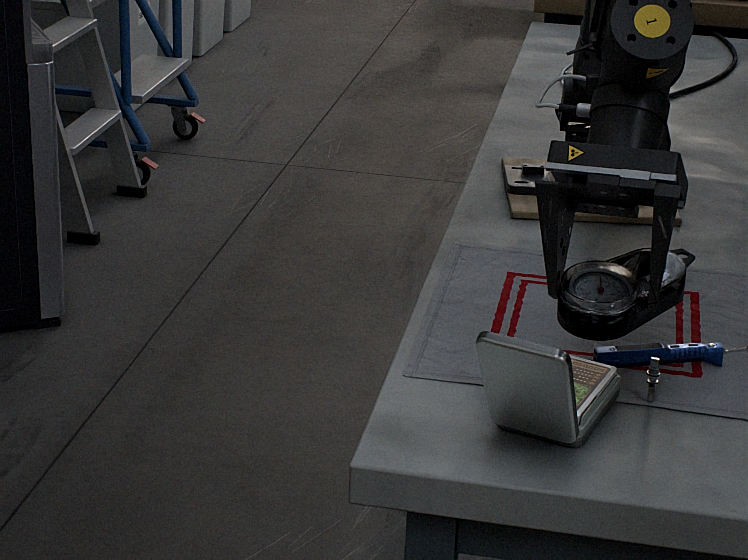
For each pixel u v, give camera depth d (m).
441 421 1.159
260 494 2.638
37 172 3.095
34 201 3.399
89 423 2.852
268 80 5.160
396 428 1.145
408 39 5.789
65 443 2.778
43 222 3.143
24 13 2.958
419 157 4.440
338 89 5.091
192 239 3.754
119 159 3.989
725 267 1.480
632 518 1.063
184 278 3.521
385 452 1.110
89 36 3.869
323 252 3.709
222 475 2.693
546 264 1.145
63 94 4.513
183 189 4.095
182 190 4.087
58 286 3.214
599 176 1.100
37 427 2.830
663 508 1.056
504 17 6.209
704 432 1.160
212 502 2.607
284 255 3.680
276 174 4.243
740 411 1.192
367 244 3.771
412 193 4.141
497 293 1.393
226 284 3.498
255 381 3.043
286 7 6.217
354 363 3.138
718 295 1.411
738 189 1.702
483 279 1.424
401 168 4.338
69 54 4.633
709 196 1.676
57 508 2.570
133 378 3.033
